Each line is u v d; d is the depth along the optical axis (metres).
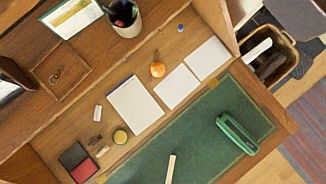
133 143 0.978
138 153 0.976
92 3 0.619
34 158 0.950
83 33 0.681
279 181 1.703
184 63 0.982
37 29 0.685
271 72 1.467
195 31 0.985
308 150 1.699
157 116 0.972
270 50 1.671
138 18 0.597
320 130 1.701
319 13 0.582
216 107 0.974
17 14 0.263
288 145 1.703
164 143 0.975
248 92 0.973
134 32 0.632
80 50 0.680
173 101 0.977
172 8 0.677
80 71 0.673
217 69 0.978
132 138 0.979
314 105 1.707
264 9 1.513
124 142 0.957
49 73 0.675
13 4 0.249
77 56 0.669
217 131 0.971
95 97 0.987
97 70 0.677
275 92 1.721
